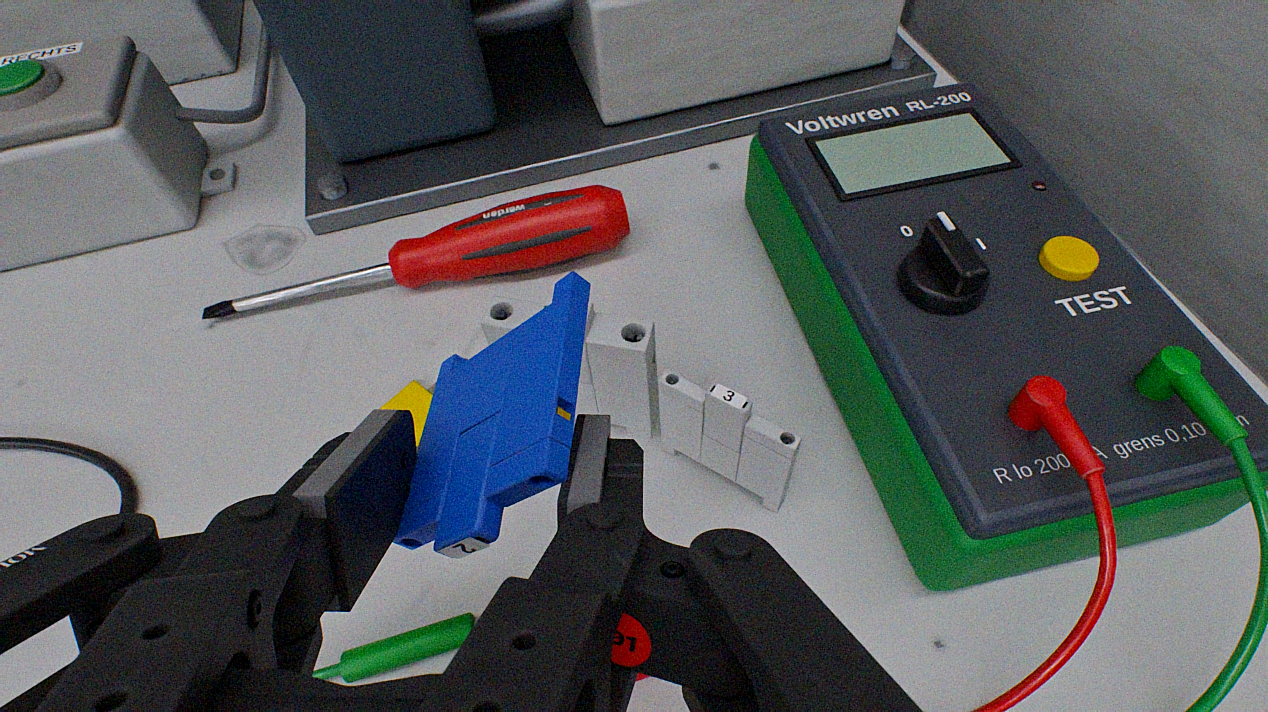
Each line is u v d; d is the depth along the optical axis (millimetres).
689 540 230
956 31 496
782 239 274
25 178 292
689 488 241
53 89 292
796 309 274
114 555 90
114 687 63
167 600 74
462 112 332
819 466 243
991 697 198
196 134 359
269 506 99
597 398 238
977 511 180
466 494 123
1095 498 171
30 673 216
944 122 273
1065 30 406
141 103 310
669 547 102
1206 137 342
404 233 325
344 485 110
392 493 132
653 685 204
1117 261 226
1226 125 332
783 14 323
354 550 115
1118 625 207
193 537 102
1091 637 206
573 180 342
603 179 341
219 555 90
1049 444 189
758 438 203
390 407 263
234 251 324
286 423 266
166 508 247
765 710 75
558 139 342
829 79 360
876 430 221
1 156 284
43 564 88
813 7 325
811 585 219
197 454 260
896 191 252
